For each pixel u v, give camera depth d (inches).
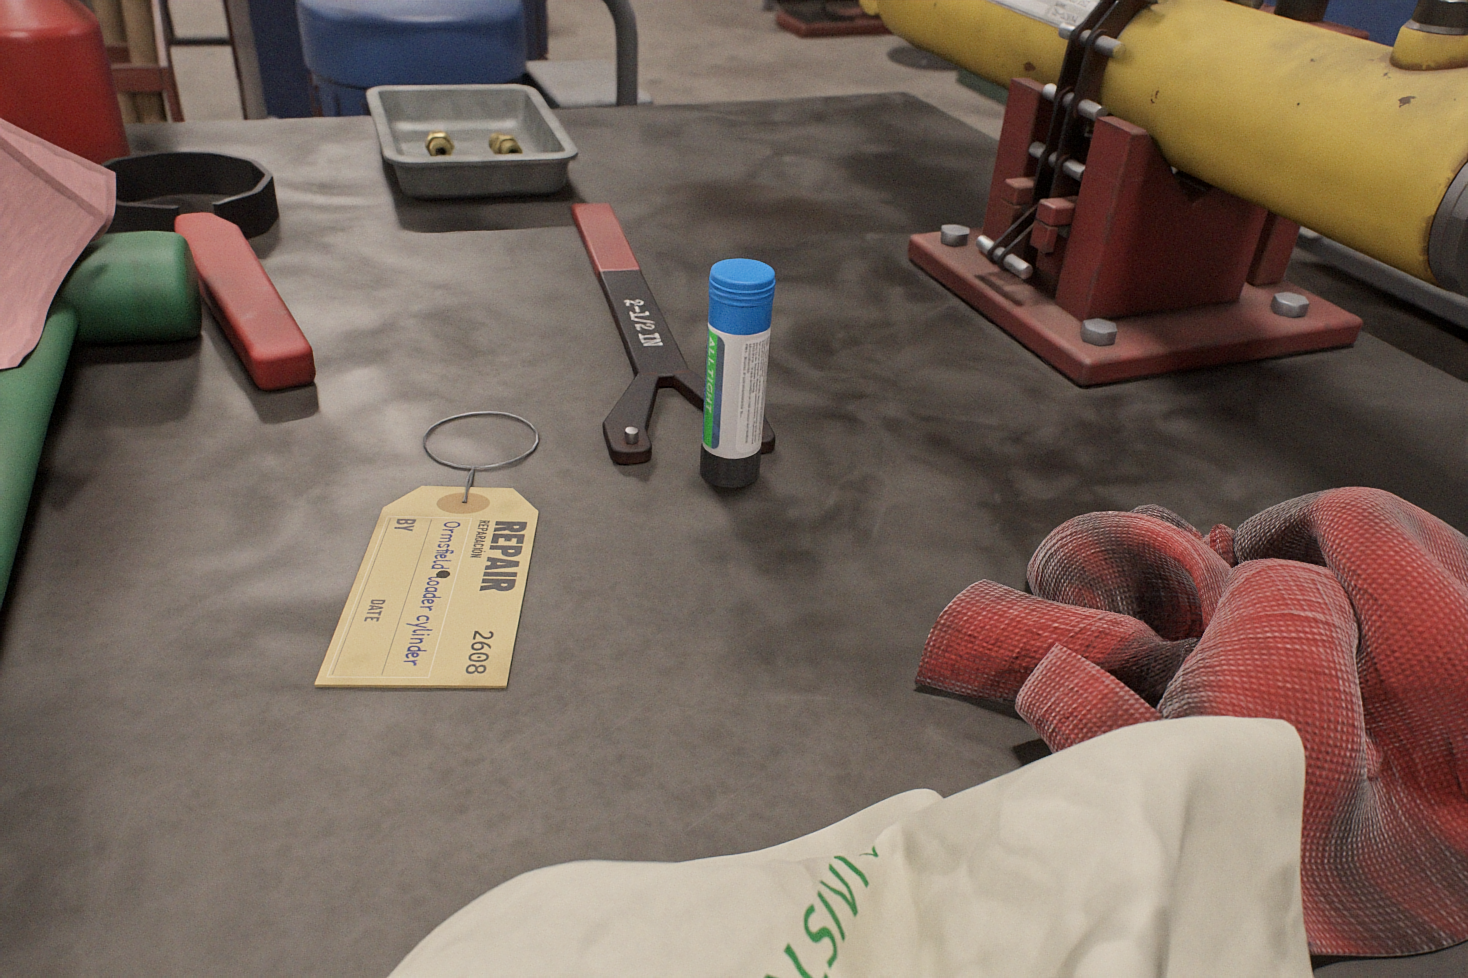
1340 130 19.62
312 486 19.52
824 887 11.73
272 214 28.64
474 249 28.30
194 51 168.77
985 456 21.56
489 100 35.70
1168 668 15.60
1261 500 20.82
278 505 19.02
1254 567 15.08
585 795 14.32
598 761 14.78
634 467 20.57
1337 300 117.28
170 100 77.34
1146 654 15.49
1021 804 11.48
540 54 83.07
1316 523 15.72
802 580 18.12
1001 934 10.70
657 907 10.54
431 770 14.53
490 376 23.05
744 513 19.56
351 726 15.08
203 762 14.48
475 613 16.96
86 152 30.10
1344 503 15.49
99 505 18.77
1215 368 25.10
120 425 20.76
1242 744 12.07
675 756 14.92
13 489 17.35
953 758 15.18
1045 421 22.79
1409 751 14.68
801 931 11.09
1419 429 23.30
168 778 14.25
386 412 21.66
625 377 23.35
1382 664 14.27
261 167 29.04
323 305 25.23
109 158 30.65
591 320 25.44
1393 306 116.64
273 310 23.03
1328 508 15.63
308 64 48.45
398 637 16.45
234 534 18.32
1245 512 20.47
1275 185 20.95
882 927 12.22
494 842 13.68
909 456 21.41
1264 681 13.64
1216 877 11.75
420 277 26.75
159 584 17.23
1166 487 21.01
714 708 15.67
